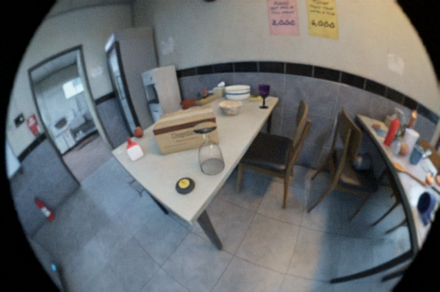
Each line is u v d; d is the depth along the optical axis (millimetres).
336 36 576
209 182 402
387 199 654
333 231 696
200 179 415
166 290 476
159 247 763
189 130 509
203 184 397
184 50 1328
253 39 948
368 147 821
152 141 657
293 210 961
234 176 1383
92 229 748
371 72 539
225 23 955
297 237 756
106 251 612
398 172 245
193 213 314
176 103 1665
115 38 909
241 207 1067
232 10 844
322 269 485
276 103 1070
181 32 1197
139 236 819
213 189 380
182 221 979
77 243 537
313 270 505
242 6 785
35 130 474
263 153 936
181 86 1653
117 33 897
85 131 3098
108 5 789
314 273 484
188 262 683
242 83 1242
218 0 817
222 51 1148
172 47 1372
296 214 923
